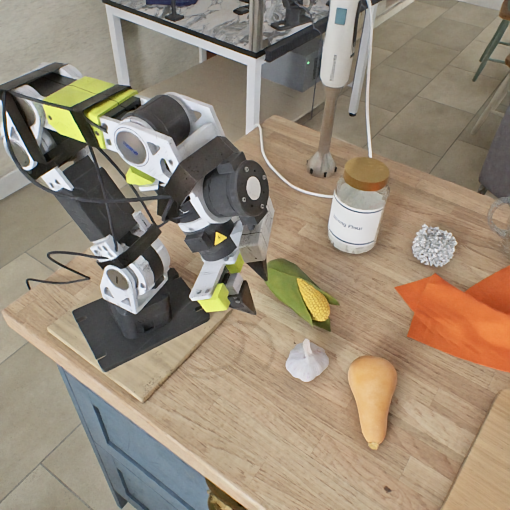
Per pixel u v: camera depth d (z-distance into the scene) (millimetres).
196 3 2347
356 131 2995
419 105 3252
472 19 4385
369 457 667
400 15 4387
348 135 2960
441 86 3455
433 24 4266
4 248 2195
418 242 922
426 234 927
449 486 644
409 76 3545
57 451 1576
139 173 544
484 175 2125
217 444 671
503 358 785
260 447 671
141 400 704
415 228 998
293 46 2127
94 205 644
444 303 853
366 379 684
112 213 662
